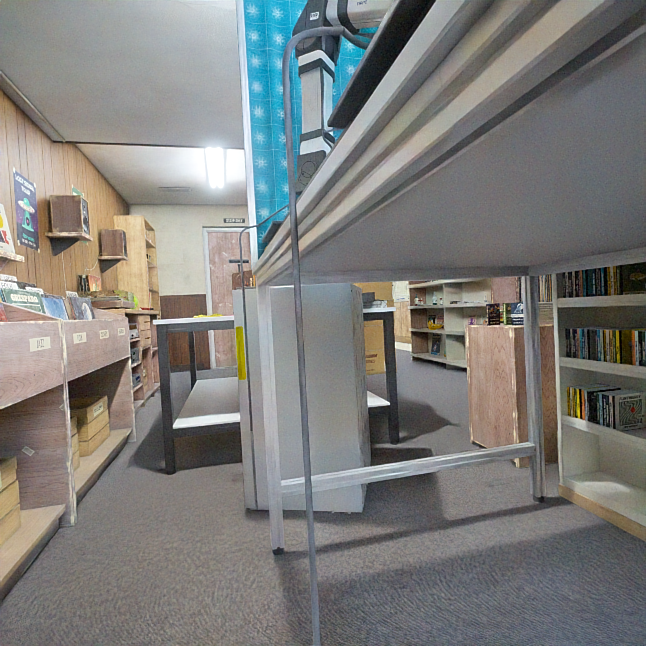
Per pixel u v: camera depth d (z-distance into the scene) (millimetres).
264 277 1041
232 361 5969
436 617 987
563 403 1540
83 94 2524
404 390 3668
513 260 1264
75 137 3101
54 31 1969
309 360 1496
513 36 169
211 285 5883
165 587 1151
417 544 1293
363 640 930
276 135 1315
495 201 505
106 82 2411
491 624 957
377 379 4303
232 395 2667
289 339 1507
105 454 2066
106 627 1012
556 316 1531
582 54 155
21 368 1215
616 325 1480
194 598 1100
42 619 1051
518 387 1829
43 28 1945
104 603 1099
